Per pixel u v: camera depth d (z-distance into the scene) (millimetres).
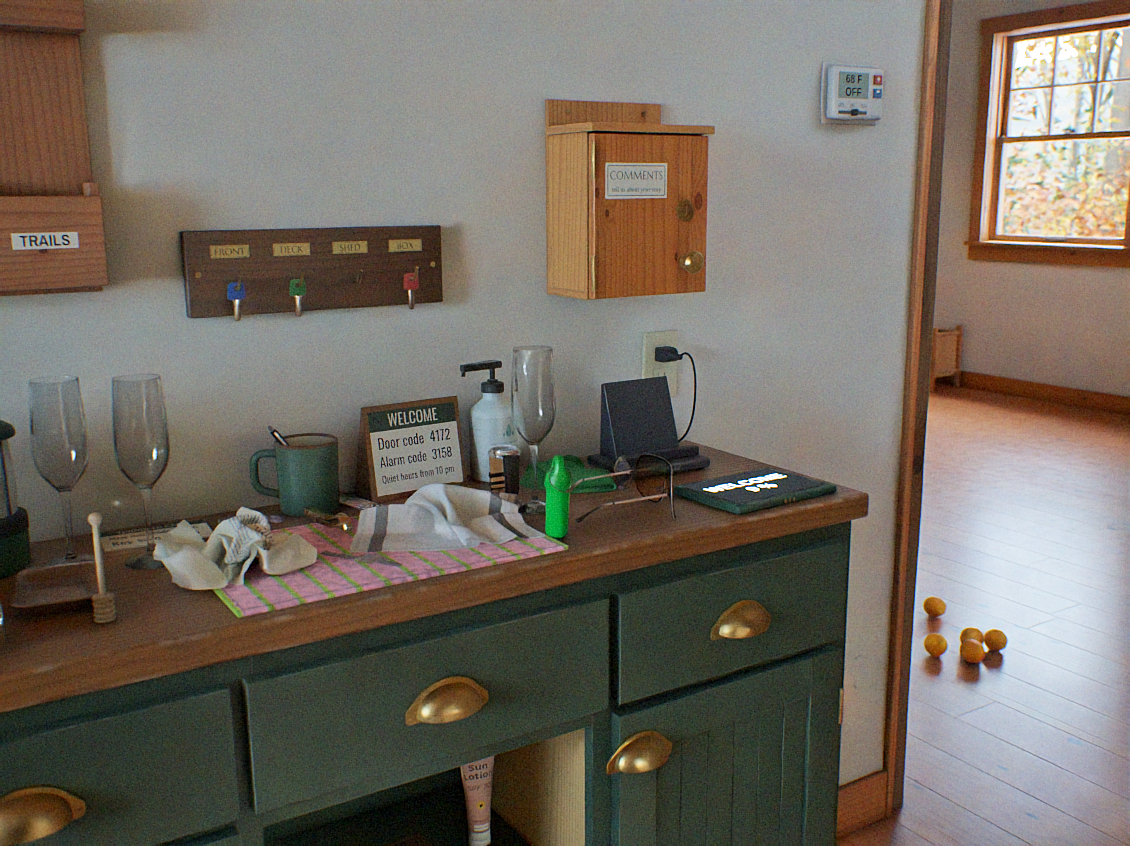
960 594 3665
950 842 2278
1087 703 2885
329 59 1475
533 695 1301
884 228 2083
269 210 1466
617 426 1673
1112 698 2912
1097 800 2429
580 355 1768
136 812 1071
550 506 1342
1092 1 6402
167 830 1091
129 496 1433
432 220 1593
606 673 1354
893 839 2290
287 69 1448
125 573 1245
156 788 1078
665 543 1365
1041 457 5509
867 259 2074
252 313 1460
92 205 1296
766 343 1975
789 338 2002
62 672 1010
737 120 1855
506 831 1618
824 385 2070
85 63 1321
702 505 1494
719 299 1900
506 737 1290
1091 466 5325
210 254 1418
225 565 1226
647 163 1614
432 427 1565
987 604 3575
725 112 1839
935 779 2521
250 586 1189
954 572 3874
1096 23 6499
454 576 1226
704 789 1487
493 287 1664
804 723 1571
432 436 1564
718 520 1426
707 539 1401
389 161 1543
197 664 1076
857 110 1945
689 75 1788
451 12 1554
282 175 1468
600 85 1703
